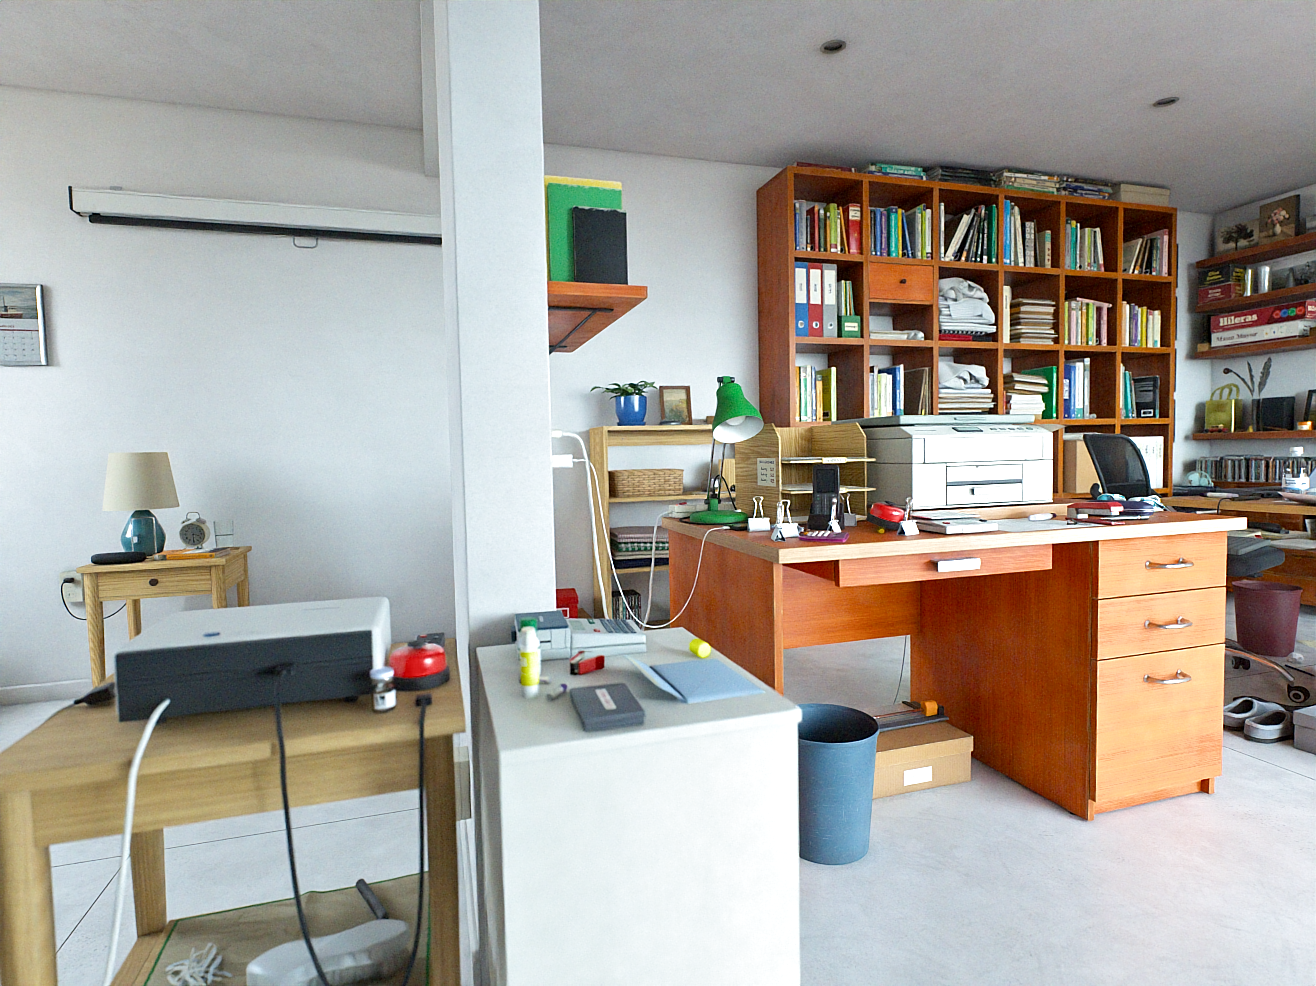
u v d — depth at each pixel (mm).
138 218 2818
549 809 795
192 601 2978
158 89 2767
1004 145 3455
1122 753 1760
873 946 1348
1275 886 1502
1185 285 4550
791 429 2179
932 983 1252
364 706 920
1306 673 2836
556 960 805
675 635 1238
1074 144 3461
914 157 3577
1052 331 3829
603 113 3041
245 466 3014
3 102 2716
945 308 3655
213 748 797
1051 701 1854
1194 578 1806
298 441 3070
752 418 1880
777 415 3510
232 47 2495
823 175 3380
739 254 3635
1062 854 1635
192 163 2908
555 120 3096
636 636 1131
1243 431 4260
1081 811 1779
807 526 1736
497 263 1192
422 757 832
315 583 3115
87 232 2813
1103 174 3859
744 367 3671
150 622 2936
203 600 2990
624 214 1385
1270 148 3558
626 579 3534
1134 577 1746
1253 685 2721
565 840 802
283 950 969
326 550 3122
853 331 3482
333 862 1664
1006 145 3456
